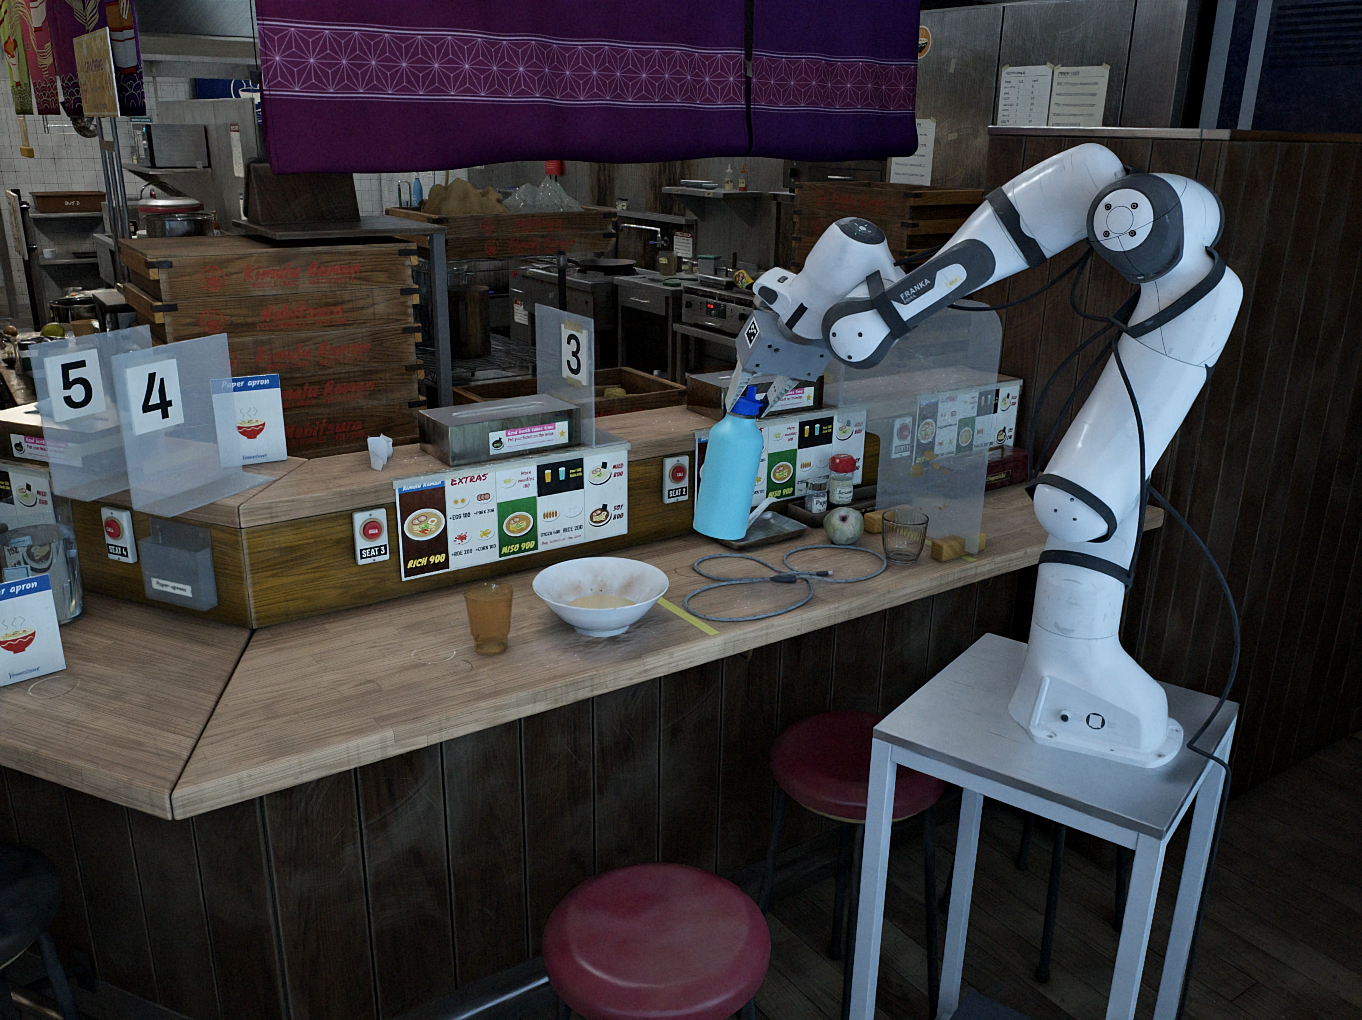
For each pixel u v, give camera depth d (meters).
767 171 6.179
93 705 1.480
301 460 1.865
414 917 1.959
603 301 6.575
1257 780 2.982
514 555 1.932
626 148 2.876
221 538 1.677
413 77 2.546
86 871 1.975
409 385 2.844
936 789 1.884
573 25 2.729
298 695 1.517
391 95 2.540
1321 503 2.741
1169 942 1.710
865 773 1.890
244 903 1.821
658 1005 1.395
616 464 1.999
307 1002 1.882
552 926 1.528
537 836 2.066
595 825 2.141
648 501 2.070
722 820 2.339
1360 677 3.188
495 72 2.619
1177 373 1.299
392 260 2.729
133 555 1.754
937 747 1.455
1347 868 2.662
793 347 1.681
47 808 1.965
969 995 1.906
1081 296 2.421
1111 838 1.335
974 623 2.644
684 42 2.895
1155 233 1.234
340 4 2.407
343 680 1.560
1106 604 1.431
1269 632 2.776
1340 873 2.643
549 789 2.051
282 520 1.684
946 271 1.423
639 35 2.813
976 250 1.401
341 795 1.809
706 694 2.210
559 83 2.740
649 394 3.255
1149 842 1.306
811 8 3.093
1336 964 2.351
